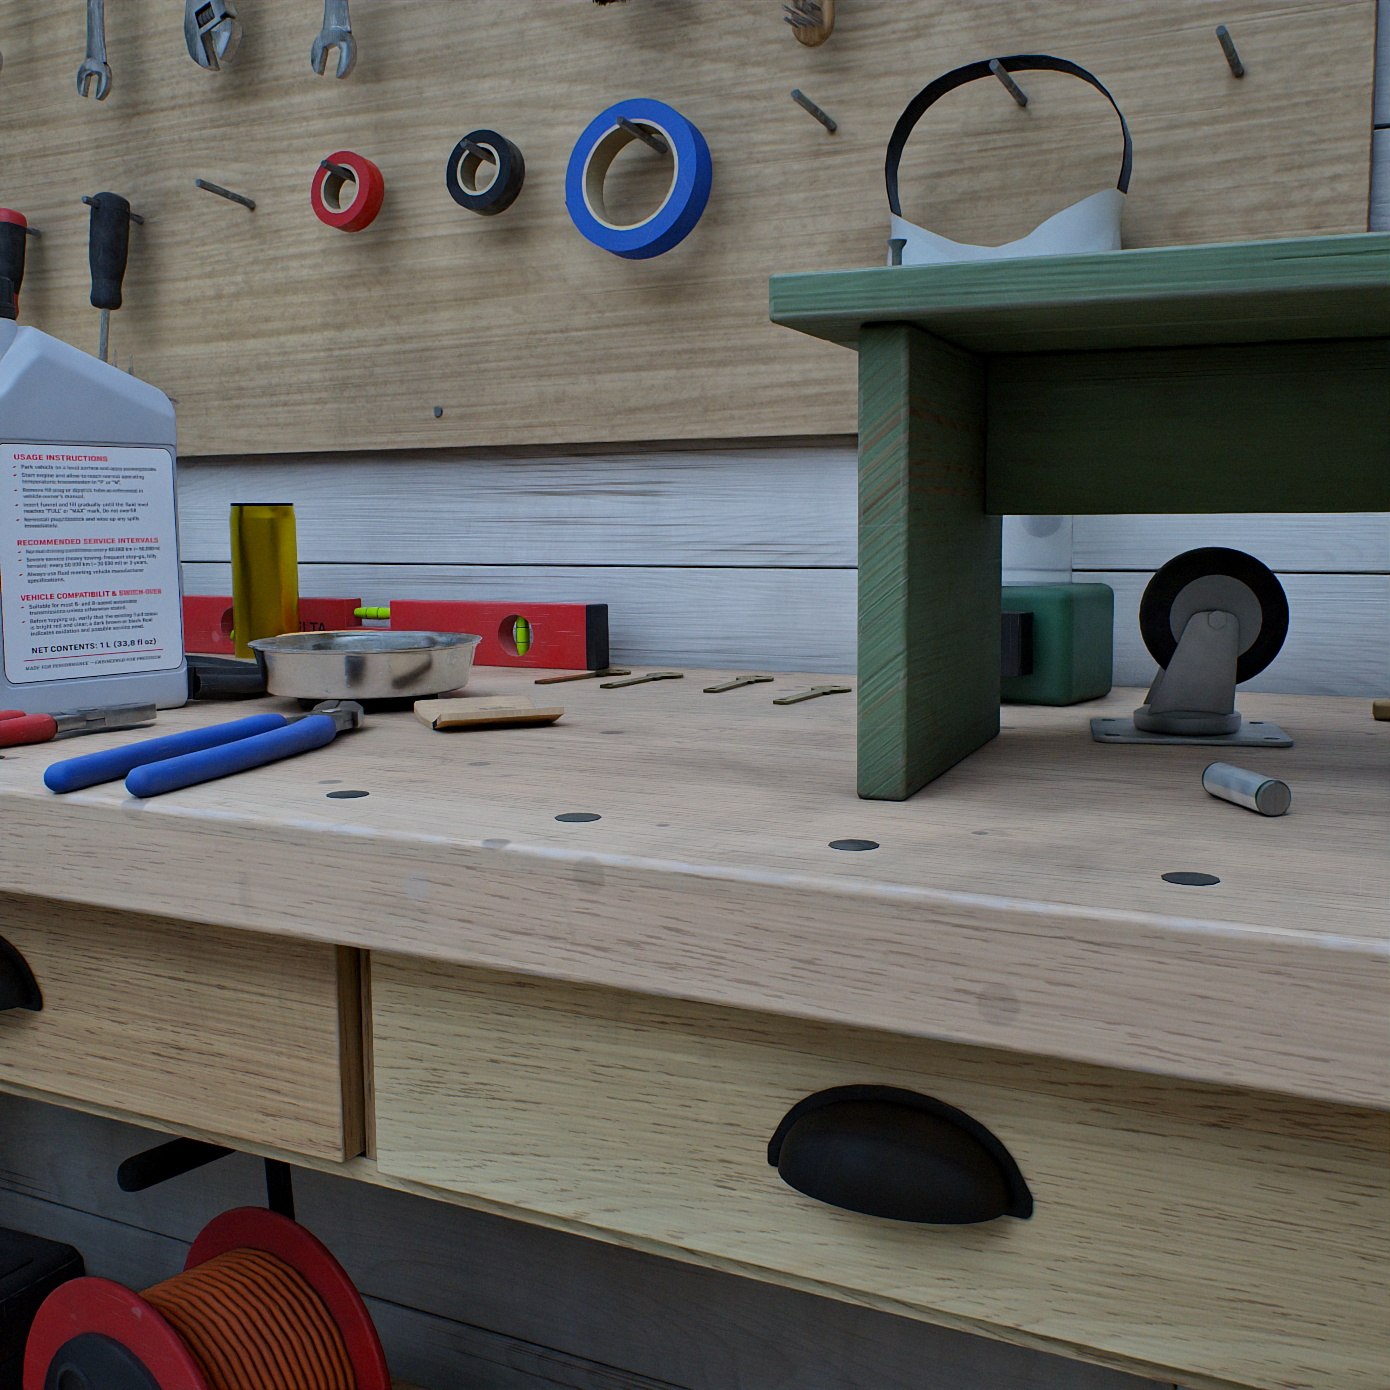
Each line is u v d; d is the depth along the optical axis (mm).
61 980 783
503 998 652
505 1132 659
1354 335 703
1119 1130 532
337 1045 699
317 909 621
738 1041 600
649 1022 618
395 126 1294
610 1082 630
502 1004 652
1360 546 997
